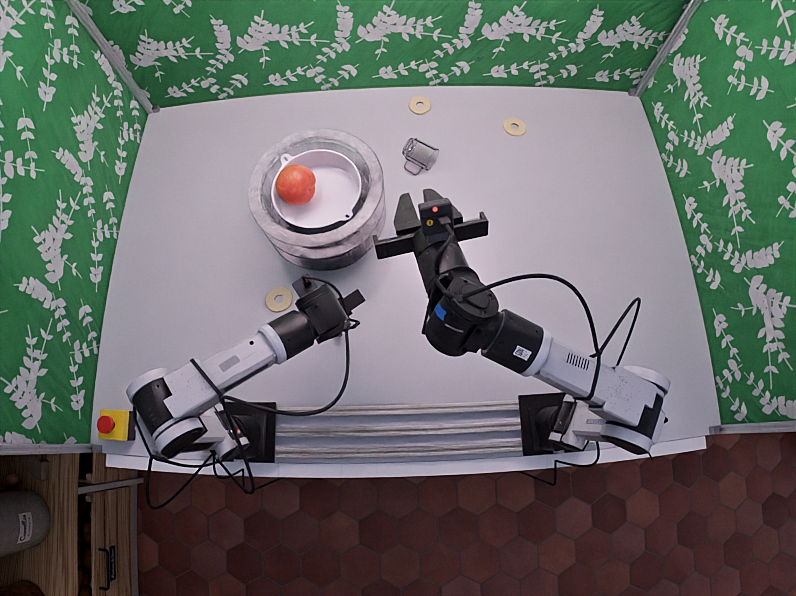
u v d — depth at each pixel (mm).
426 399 901
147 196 1071
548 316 951
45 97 737
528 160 1078
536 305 959
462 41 1004
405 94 1151
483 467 858
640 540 1422
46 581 1030
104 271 978
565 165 1073
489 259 995
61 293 819
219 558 1436
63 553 1060
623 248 999
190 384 476
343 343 941
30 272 726
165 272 1002
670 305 952
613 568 1395
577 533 1444
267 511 1494
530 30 963
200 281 992
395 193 1053
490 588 1394
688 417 871
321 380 917
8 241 666
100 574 1163
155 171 1095
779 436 1510
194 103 1260
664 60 998
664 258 989
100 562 1177
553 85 1148
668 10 861
